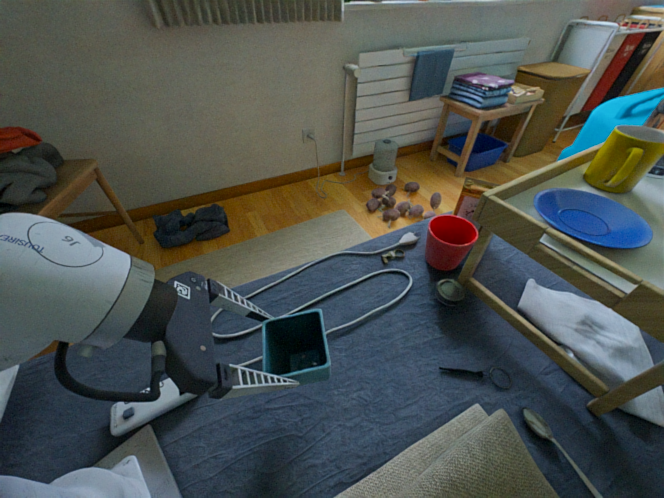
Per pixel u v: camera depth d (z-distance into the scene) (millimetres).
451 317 582
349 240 1508
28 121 1175
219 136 1544
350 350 529
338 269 671
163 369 233
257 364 506
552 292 628
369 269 673
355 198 1806
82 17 1071
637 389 390
